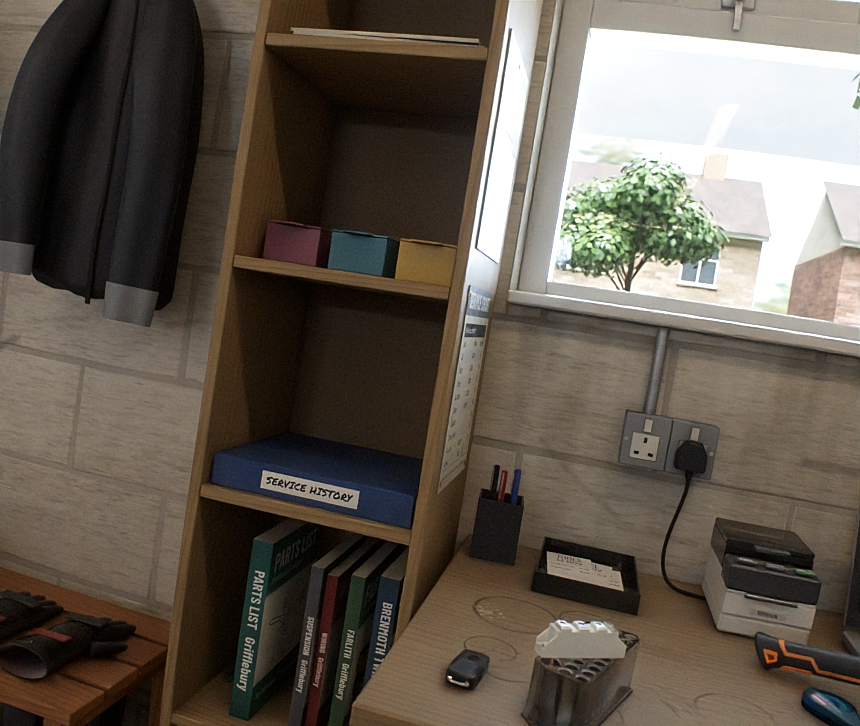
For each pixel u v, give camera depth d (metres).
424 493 0.994
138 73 1.269
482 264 1.087
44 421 1.512
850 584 1.021
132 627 1.324
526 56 1.164
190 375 1.429
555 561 1.166
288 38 1.036
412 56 0.998
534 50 1.234
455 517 1.239
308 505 1.053
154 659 1.272
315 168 1.283
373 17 1.311
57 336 1.501
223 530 1.171
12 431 1.533
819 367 1.163
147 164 1.249
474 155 0.972
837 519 1.157
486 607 0.965
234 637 1.277
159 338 1.445
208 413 1.070
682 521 1.214
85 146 1.366
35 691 1.096
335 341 1.335
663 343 1.194
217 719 1.100
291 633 1.233
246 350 1.144
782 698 0.812
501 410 1.285
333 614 1.076
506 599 1.004
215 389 1.071
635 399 1.232
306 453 1.179
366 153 1.317
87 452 1.487
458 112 1.238
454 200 1.279
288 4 1.090
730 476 1.196
